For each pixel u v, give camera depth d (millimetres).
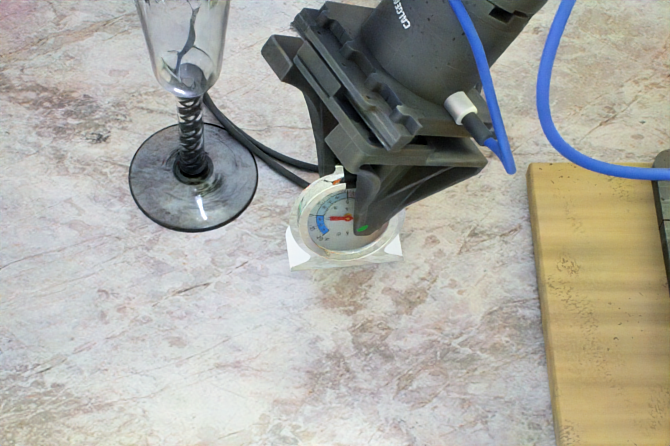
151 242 803
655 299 782
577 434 743
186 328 778
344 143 661
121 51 864
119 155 829
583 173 819
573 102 859
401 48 668
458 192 826
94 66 858
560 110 856
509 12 659
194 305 785
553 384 758
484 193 826
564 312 776
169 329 778
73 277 791
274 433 752
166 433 749
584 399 753
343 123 660
